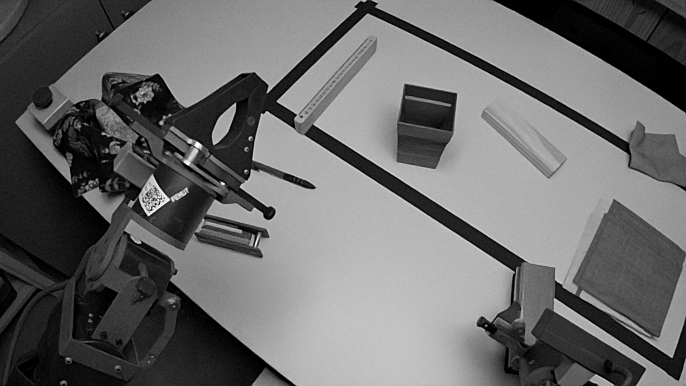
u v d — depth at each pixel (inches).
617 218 26.97
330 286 25.11
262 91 15.20
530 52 33.82
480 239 26.52
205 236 25.15
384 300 24.79
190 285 24.90
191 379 48.70
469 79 32.26
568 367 15.49
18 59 31.40
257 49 33.31
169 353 49.98
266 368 32.49
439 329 24.05
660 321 23.35
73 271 50.70
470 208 27.47
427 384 22.66
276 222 26.84
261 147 29.25
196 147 13.61
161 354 49.87
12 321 50.33
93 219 49.89
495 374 22.87
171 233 13.33
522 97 31.63
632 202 27.81
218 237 25.28
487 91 31.78
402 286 25.17
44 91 27.63
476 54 33.46
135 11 40.03
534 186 28.25
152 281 12.54
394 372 22.96
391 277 25.41
